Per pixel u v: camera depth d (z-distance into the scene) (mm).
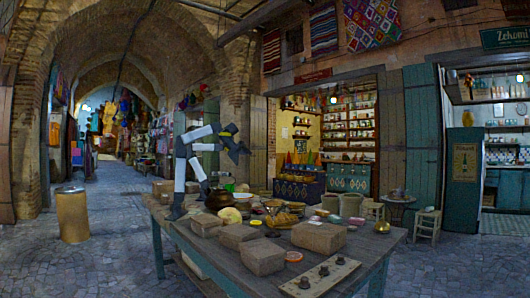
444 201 2803
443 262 1796
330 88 5101
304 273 650
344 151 6169
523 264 1201
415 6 2756
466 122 2575
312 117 6399
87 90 8459
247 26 2387
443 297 1270
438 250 2071
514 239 1744
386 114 3154
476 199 2268
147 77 9366
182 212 1277
